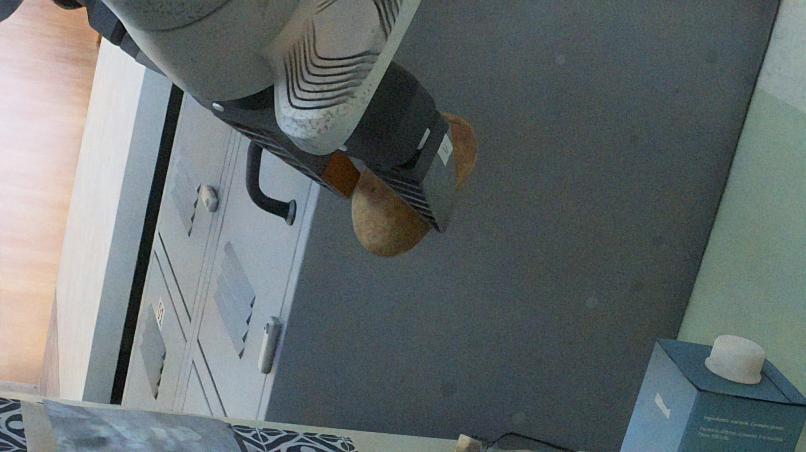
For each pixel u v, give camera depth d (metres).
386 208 0.719
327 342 1.150
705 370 0.793
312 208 1.110
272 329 1.137
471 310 1.176
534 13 1.105
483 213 1.150
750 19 1.158
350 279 1.137
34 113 4.460
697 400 0.764
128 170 1.781
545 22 1.110
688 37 1.148
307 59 0.548
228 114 0.661
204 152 1.510
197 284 1.454
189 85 0.574
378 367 1.170
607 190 1.174
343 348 1.156
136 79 1.816
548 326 1.202
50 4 6.133
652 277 1.214
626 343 1.229
